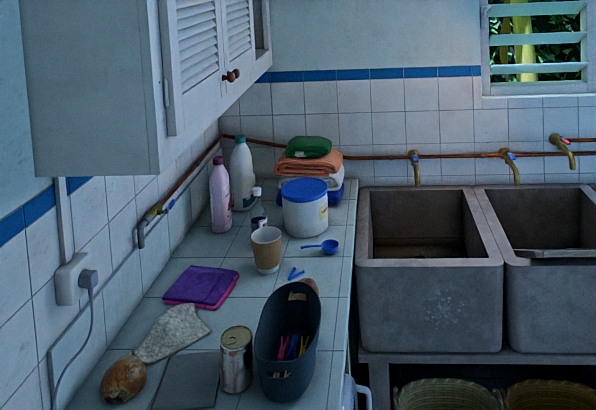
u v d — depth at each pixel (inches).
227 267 63.42
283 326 51.37
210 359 48.17
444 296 64.53
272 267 61.66
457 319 64.78
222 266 63.69
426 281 64.46
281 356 47.77
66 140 41.75
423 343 65.46
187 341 50.77
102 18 40.75
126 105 41.17
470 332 64.86
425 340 65.40
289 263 63.65
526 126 85.66
